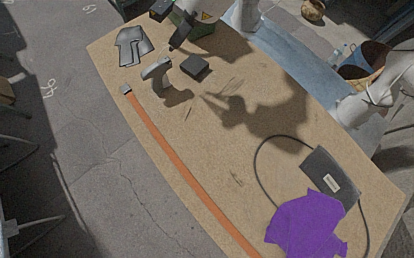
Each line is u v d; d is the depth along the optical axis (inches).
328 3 81.11
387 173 26.62
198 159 20.35
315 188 19.32
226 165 20.19
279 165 20.35
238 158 20.55
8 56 61.26
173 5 12.30
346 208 18.09
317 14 71.84
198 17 11.35
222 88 24.11
